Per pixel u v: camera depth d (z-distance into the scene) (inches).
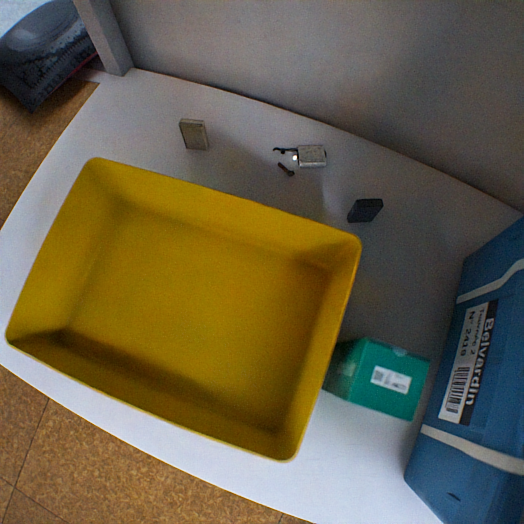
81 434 22.15
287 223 15.49
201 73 22.59
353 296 18.21
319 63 18.01
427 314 17.98
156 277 18.21
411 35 13.84
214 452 16.09
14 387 22.84
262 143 20.60
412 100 17.64
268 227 16.54
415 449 15.62
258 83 21.60
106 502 20.90
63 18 27.13
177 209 18.13
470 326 15.14
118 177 16.68
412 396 10.99
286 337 17.48
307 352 17.07
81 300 17.83
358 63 16.88
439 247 18.99
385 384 11.09
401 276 18.52
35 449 21.68
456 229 19.31
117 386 14.18
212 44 19.50
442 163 21.26
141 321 17.60
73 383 16.82
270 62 19.37
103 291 17.98
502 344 11.95
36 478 21.10
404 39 14.23
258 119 21.09
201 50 20.33
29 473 21.16
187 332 17.49
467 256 18.36
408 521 15.07
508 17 10.67
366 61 16.53
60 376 16.89
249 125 20.96
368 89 18.36
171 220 19.06
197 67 22.10
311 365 15.23
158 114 21.21
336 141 20.73
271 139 20.69
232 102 21.46
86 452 21.82
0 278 18.25
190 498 21.20
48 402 22.66
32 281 14.19
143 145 20.56
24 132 28.89
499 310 13.04
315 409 16.70
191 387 16.78
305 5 14.63
